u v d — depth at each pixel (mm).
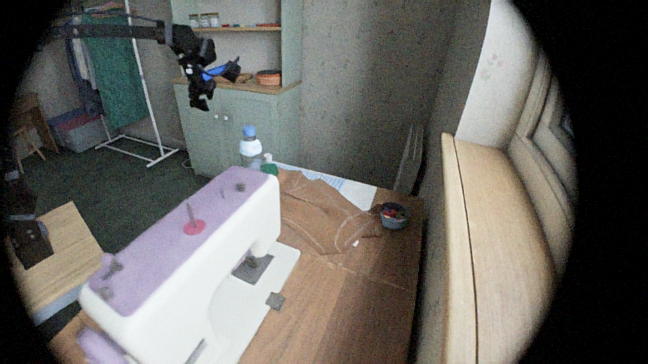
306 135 1935
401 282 529
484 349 220
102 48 1934
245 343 424
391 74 1458
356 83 1577
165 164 2426
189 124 1928
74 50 1887
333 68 1592
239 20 1656
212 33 1796
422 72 1375
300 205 705
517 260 311
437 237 556
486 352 217
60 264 559
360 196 780
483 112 582
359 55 1482
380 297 501
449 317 256
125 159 2518
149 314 243
